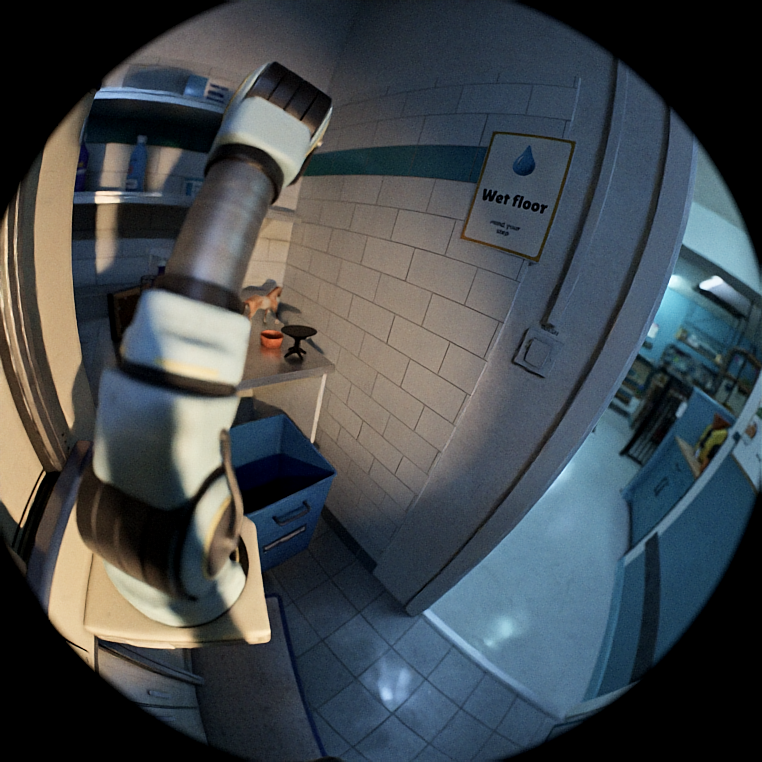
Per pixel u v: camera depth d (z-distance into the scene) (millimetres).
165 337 146
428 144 628
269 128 181
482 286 619
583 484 2130
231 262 185
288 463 1183
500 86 448
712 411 1391
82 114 119
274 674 578
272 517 801
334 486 1210
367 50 680
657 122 251
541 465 575
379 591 1073
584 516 1754
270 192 210
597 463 2521
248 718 420
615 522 1730
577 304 487
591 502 1919
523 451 617
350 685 687
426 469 825
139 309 142
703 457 1238
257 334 969
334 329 1031
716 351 4564
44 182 116
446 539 821
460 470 753
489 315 620
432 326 736
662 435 3421
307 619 889
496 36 394
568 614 1029
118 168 563
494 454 674
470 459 726
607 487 2157
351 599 1013
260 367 774
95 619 133
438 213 659
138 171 555
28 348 136
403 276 774
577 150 401
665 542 974
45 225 143
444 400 746
